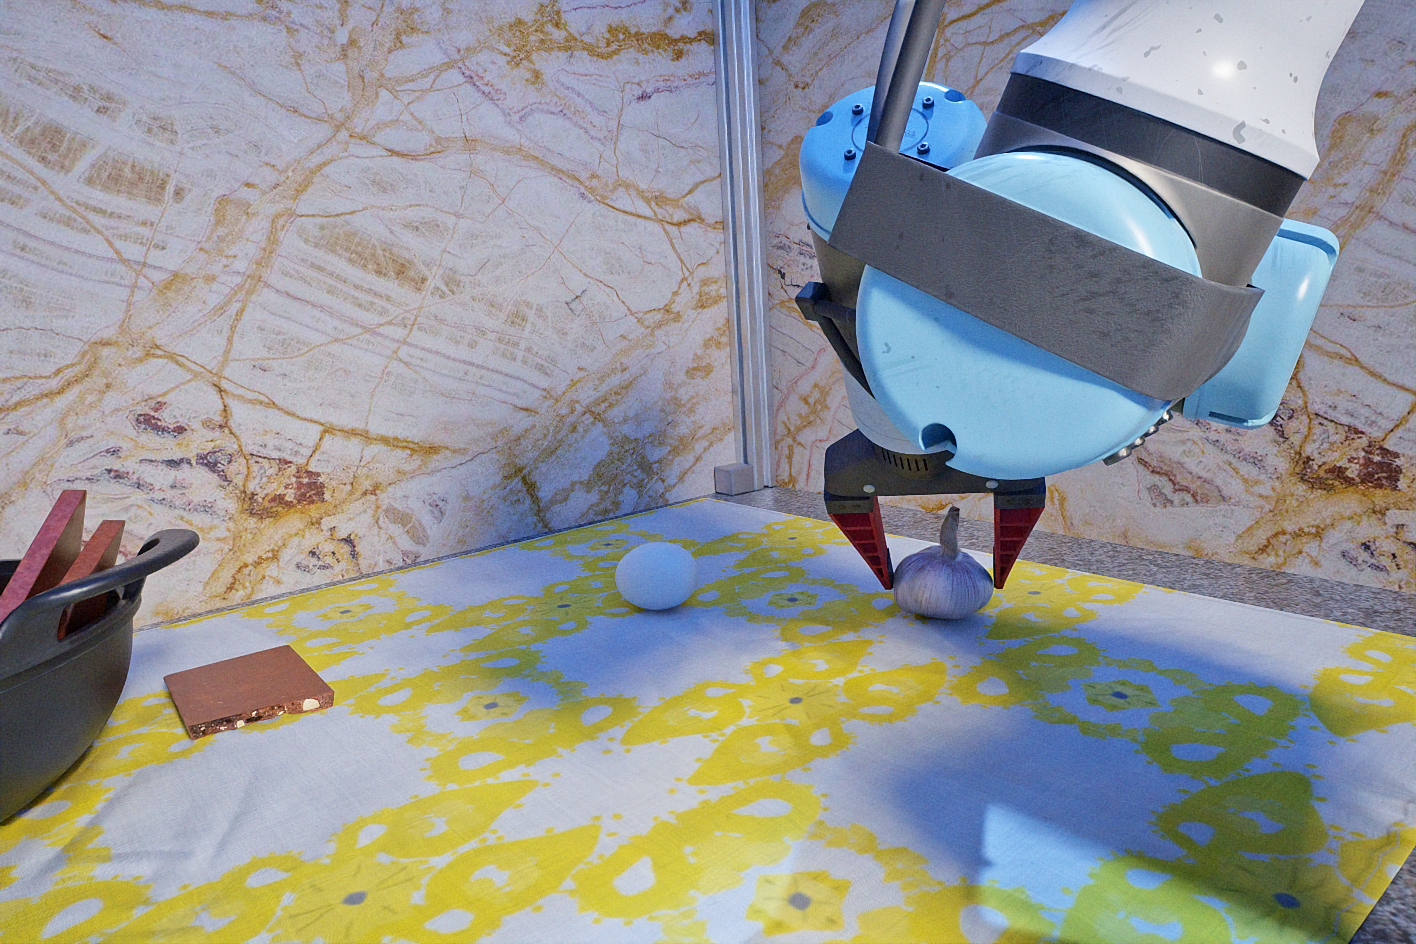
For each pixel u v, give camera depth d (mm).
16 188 545
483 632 563
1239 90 162
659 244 856
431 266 717
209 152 609
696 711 440
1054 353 163
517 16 741
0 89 535
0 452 553
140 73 579
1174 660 466
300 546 675
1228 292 153
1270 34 161
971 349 173
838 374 859
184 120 598
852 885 304
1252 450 597
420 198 705
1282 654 465
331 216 664
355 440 693
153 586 615
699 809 355
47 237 557
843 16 788
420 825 354
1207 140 162
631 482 863
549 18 759
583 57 784
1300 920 275
